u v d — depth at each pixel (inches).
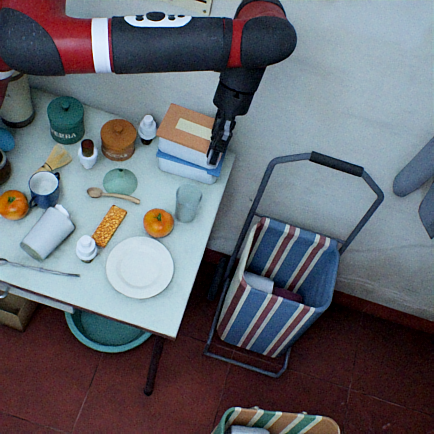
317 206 75.25
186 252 62.97
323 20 52.18
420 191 67.40
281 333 75.86
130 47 38.57
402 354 93.08
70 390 83.43
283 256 77.33
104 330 87.88
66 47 38.29
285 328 74.10
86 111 69.94
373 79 56.04
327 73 56.98
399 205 70.53
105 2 57.33
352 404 88.15
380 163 65.39
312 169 69.48
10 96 62.73
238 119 65.87
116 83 66.54
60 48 38.28
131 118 70.97
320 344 91.95
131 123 66.54
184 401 84.91
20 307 87.99
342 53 54.55
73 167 66.02
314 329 93.00
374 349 92.82
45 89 70.94
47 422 80.99
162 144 63.60
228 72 46.39
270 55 40.49
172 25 38.93
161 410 83.87
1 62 48.34
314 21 52.53
